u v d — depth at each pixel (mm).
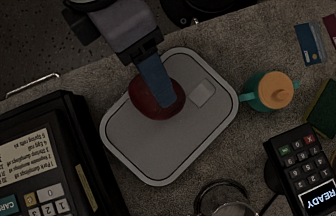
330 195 497
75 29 318
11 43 1572
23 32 1573
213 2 1450
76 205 462
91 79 635
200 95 568
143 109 512
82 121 551
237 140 640
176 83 512
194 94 568
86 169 530
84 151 530
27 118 528
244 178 640
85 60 1580
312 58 641
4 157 485
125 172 636
